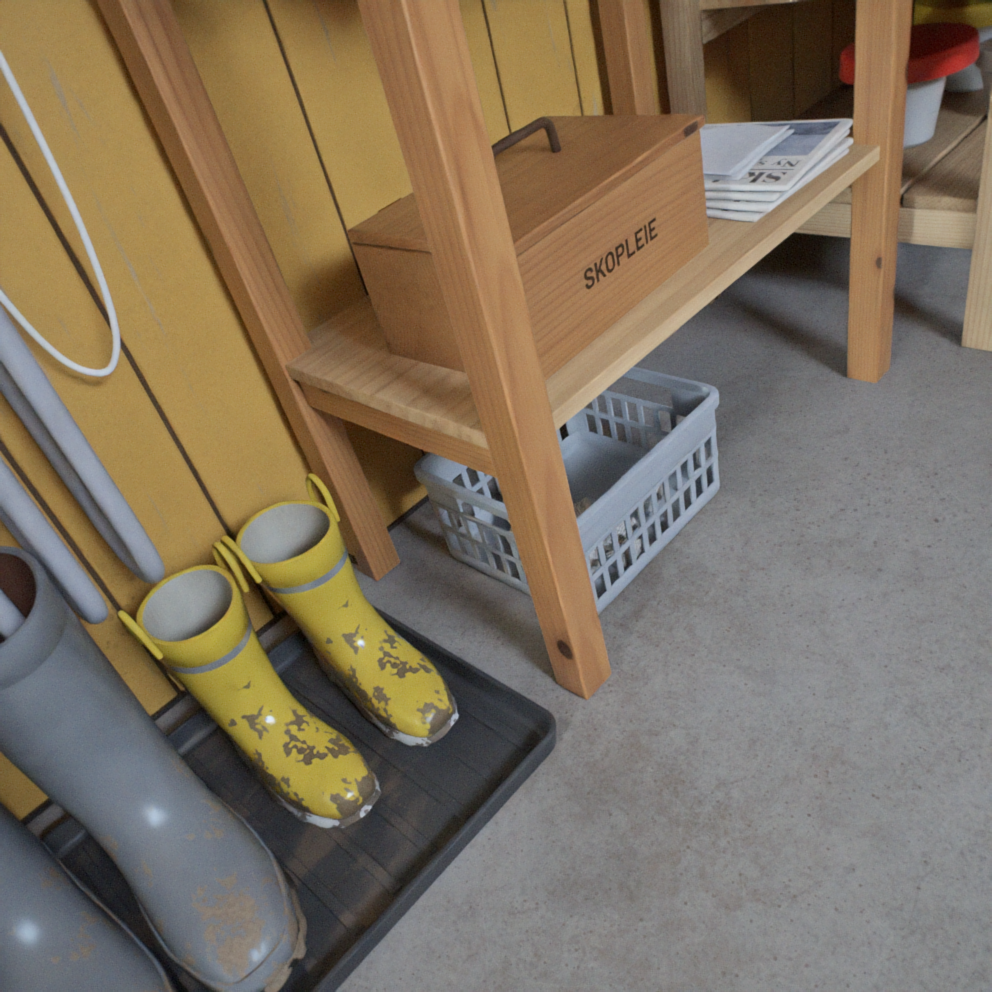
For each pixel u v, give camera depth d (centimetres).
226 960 68.9
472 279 60.7
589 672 88.1
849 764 77.5
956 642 84.8
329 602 87.8
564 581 79.8
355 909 77.3
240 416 98.3
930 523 97.8
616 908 72.3
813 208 94.1
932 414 112.5
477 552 105.8
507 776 84.4
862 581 93.5
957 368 118.8
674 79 128.3
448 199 57.4
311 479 87.3
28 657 63.5
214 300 91.9
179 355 90.9
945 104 138.6
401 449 117.5
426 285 77.3
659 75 132.2
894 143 101.3
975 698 79.6
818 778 77.1
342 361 89.8
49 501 85.9
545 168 80.8
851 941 66.2
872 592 92.0
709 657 90.4
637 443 122.7
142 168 82.6
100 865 87.5
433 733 87.1
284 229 95.2
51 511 86.8
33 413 75.3
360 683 89.9
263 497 103.9
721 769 80.1
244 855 74.6
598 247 77.1
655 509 99.7
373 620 91.7
